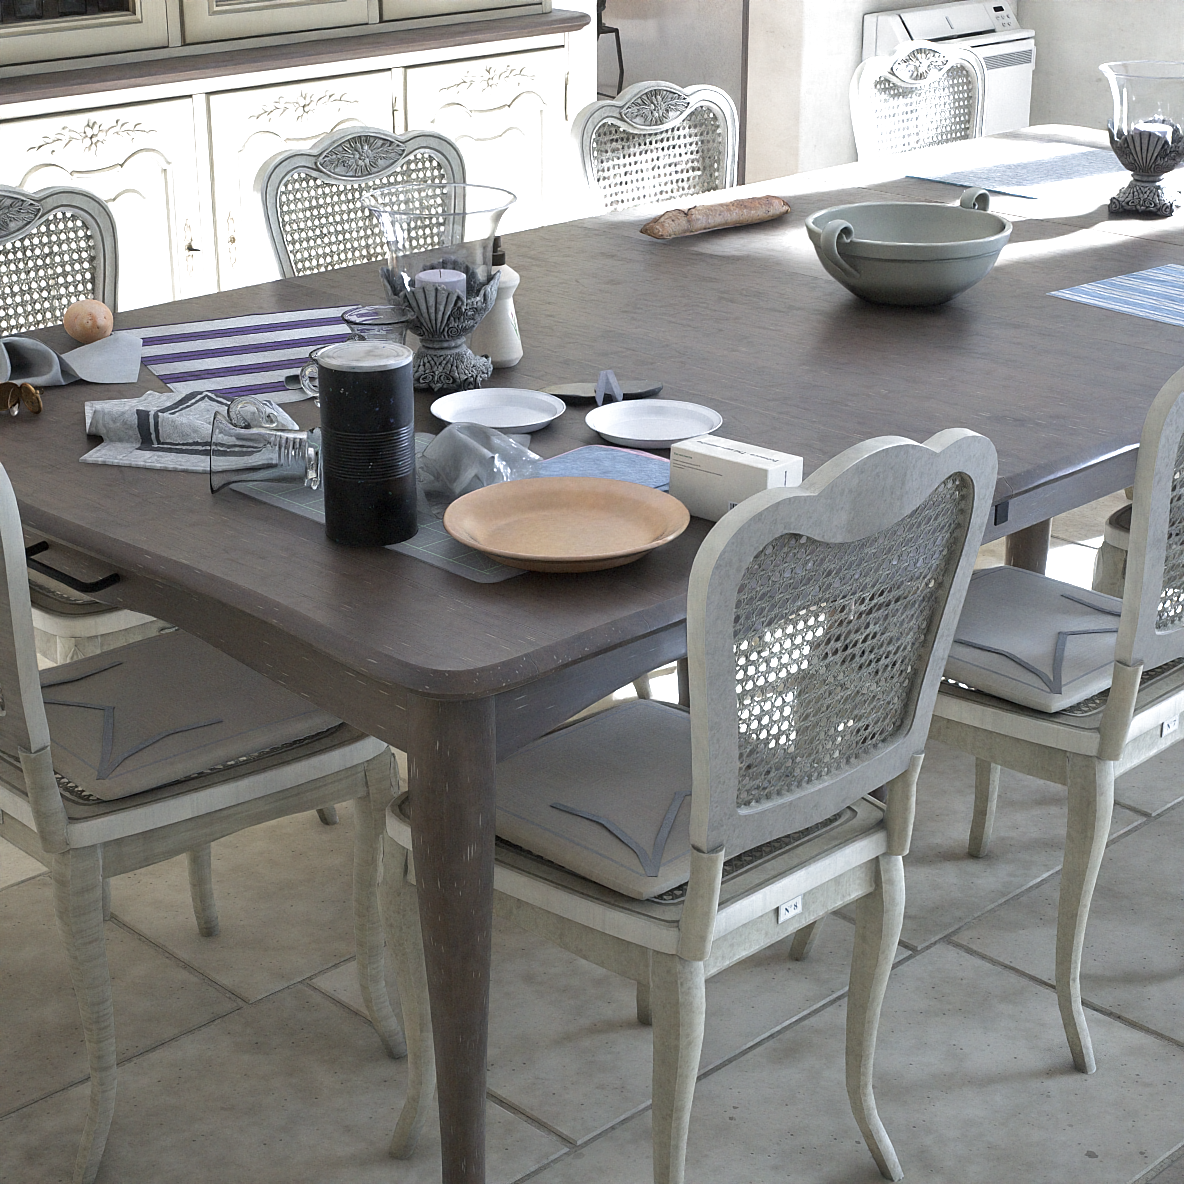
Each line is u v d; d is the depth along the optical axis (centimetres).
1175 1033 291.7
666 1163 237.6
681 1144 237.1
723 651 209.4
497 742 225.0
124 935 315.2
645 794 247.2
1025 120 676.6
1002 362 311.8
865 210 355.5
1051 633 290.2
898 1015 295.7
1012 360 312.8
